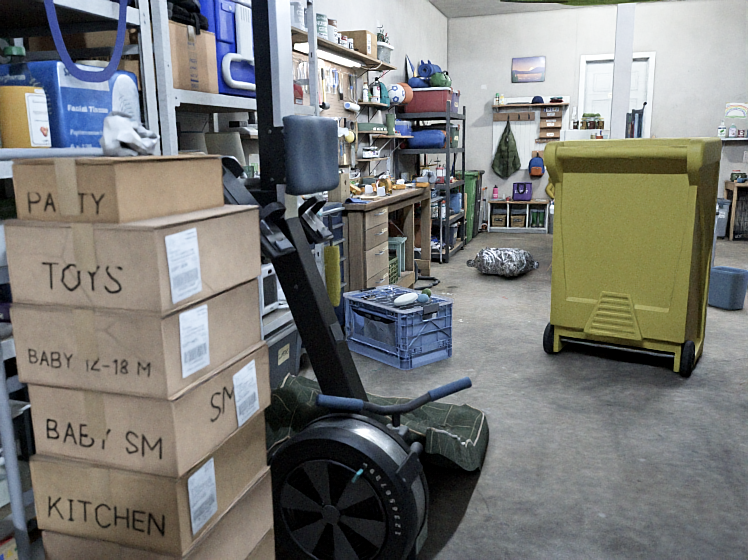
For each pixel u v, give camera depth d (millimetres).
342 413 2014
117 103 1926
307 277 2003
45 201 1253
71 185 1217
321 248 3468
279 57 1899
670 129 8971
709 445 2824
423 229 6293
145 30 2006
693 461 2686
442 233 7745
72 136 1765
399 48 7199
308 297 2014
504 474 2606
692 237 3439
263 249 1875
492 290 5848
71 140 1763
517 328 4643
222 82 2533
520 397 3389
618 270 3708
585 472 2611
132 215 1231
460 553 2109
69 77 1745
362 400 1983
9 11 1900
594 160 3662
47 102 1735
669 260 3545
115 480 1319
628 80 6255
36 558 1770
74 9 1744
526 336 4449
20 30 2164
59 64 1715
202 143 3012
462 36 9545
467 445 2425
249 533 1578
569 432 2972
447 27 9582
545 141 9466
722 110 8737
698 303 3870
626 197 3605
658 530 2216
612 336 3746
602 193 3673
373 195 4937
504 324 4751
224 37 2506
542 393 3438
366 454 1826
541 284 6060
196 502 1345
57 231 1245
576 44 9105
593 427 3020
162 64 2106
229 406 1450
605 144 3612
